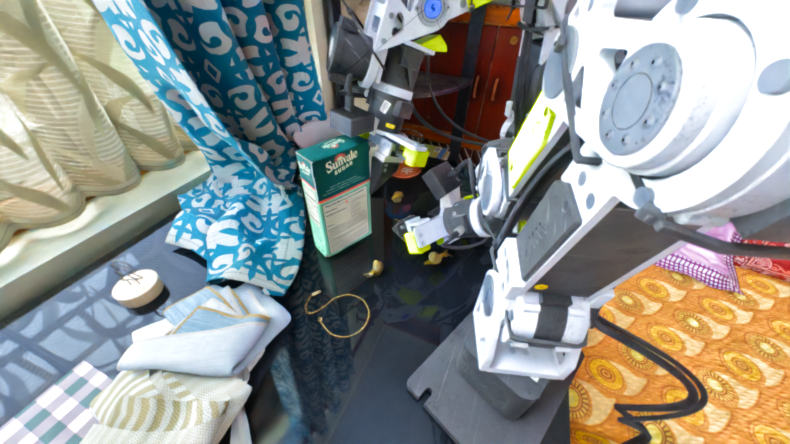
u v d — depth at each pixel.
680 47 0.086
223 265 0.427
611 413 0.644
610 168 0.129
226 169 0.567
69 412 0.293
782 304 0.881
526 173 0.225
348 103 0.363
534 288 0.214
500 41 0.988
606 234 0.150
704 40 0.081
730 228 0.977
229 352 0.303
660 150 0.090
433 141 1.313
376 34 0.333
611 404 0.655
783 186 0.076
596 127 0.123
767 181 0.076
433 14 0.329
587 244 0.159
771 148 0.071
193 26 0.382
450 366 0.331
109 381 0.315
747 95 0.077
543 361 0.274
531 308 0.221
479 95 1.117
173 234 0.460
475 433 0.284
